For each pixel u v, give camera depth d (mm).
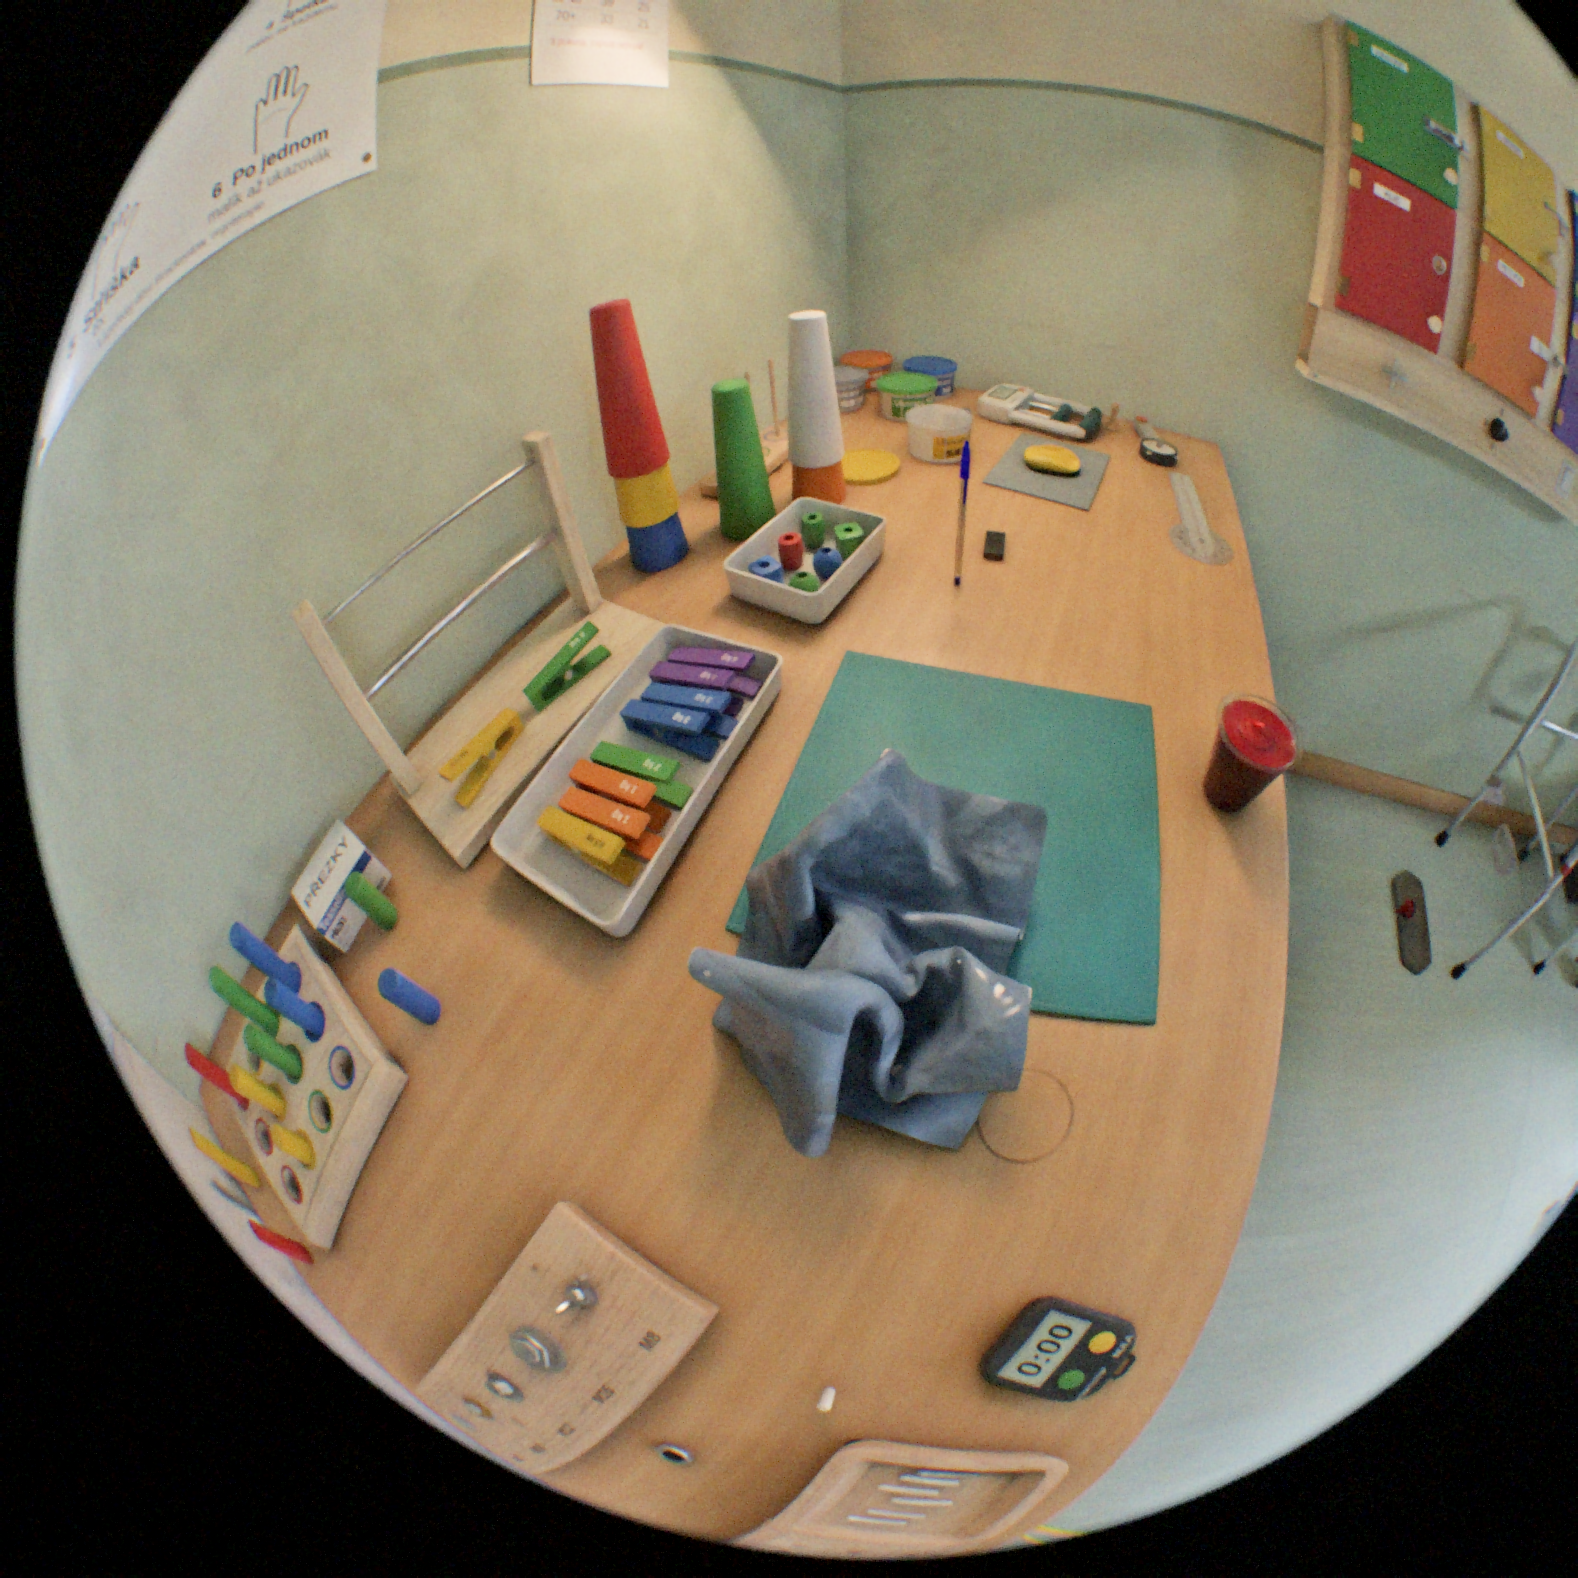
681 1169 213
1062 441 871
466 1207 155
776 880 295
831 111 771
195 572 182
